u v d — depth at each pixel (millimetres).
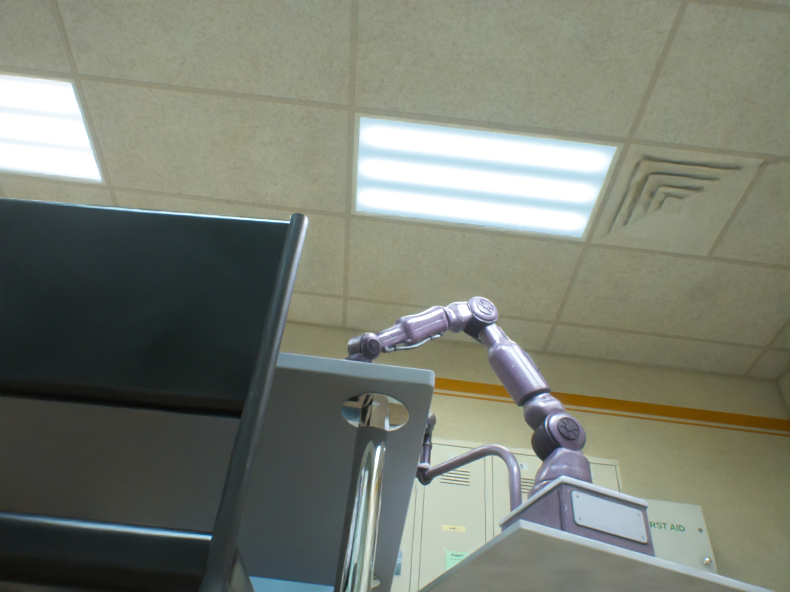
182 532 538
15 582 522
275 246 722
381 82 2681
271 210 3249
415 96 2713
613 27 2427
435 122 2793
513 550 817
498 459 2931
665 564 819
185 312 670
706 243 3137
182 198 3242
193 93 2803
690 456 3454
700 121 2674
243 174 3100
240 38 2600
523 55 2539
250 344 648
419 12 2456
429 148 2898
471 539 2668
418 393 793
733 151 2758
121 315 667
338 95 2744
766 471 3426
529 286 3467
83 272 699
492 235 3231
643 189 2938
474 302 1343
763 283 3294
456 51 2553
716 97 2592
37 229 734
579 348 3804
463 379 3691
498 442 3426
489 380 3700
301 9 2491
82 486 1083
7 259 708
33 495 1130
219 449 945
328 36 2559
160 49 2668
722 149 2756
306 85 2724
